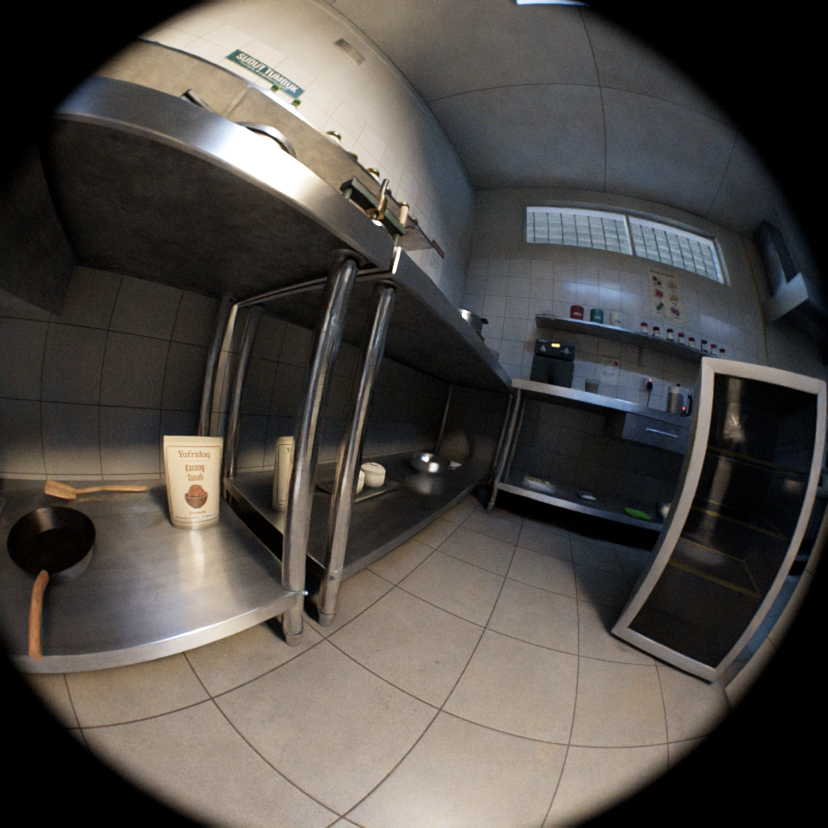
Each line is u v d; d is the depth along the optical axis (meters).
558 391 1.206
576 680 0.276
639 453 1.306
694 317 0.975
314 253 0.359
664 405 1.196
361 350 0.421
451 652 0.432
